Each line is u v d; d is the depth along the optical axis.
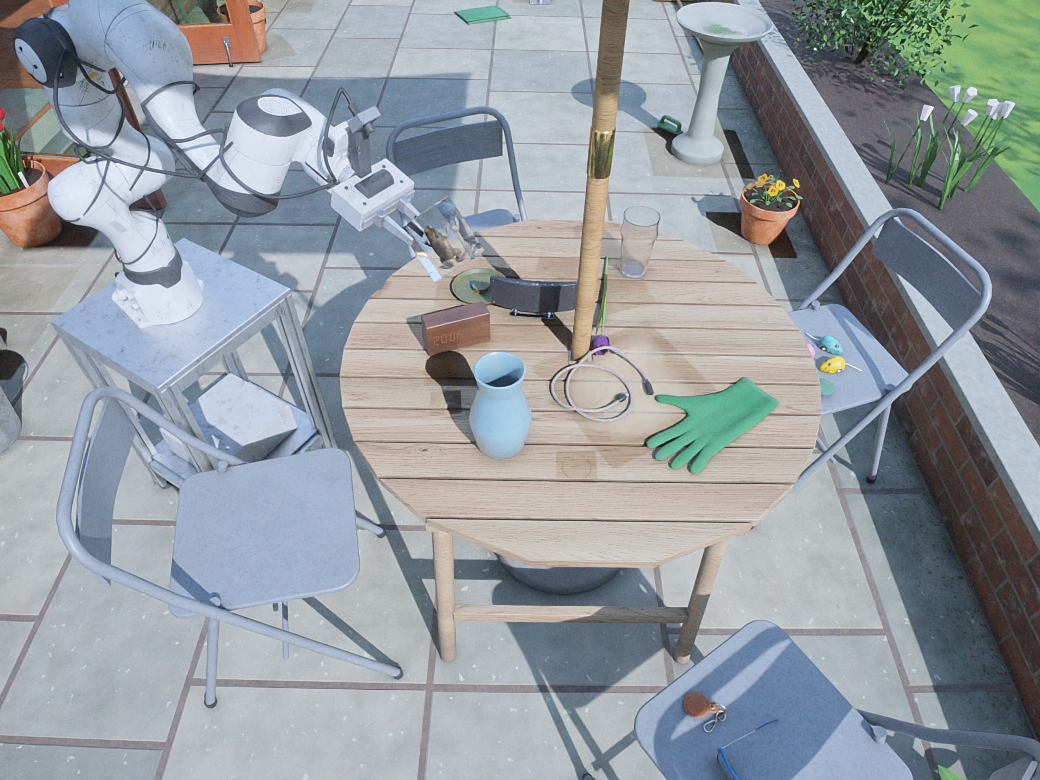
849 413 2.313
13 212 2.694
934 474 2.081
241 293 1.647
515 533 1.161
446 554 1.381
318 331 2.532
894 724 1.168
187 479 1.537
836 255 2.771
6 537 1.931
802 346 1.483
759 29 3.010
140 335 1.543
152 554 1.909
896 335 2.312
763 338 1.497
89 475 1.217
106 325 1.563
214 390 1.993
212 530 1.452
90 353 1.558
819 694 1.247
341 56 4.197
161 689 1.663
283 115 0.992
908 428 2.230
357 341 1.465
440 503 1.198
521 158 3.398
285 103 1.018
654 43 4.427
